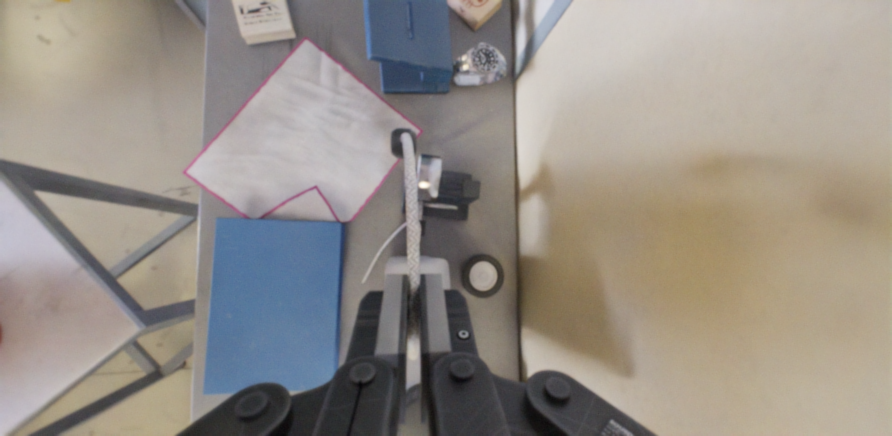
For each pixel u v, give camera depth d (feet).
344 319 1.602
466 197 1.500
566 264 1.295
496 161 1.787
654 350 0.855
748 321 0.628
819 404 0.523
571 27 1.262
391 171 1.687
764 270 0.601
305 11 1.665
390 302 0.308
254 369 1.410
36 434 2.380
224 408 0.200
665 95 0.822
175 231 3.726
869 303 0.468
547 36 1.459
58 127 3.976
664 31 0.826
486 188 1.767
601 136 1.077
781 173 0.575
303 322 1.455
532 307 1.614
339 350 1.589
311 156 1.621
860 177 0.478
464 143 1.763
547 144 1.459
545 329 1.474
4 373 1.729
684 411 0.767
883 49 0.455
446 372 0.234
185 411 4.011
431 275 0.353
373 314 0.312
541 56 1.521
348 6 1.704
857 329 0.480
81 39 4.078
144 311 1.965
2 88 3.905
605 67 1.057
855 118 0.483
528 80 1.668
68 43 4.051
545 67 1.480
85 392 3.851
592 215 1.125
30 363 1.751
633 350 0.931
